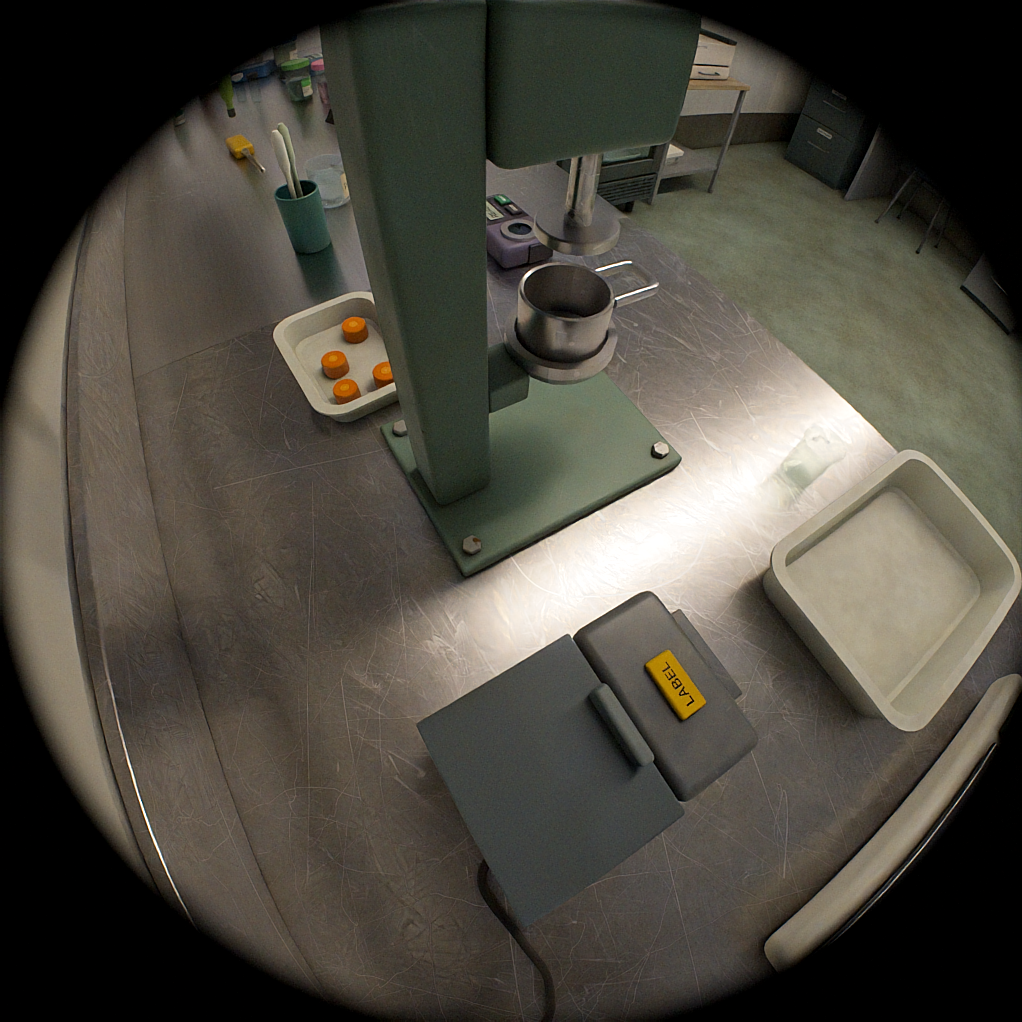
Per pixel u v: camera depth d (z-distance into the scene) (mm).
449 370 260
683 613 330
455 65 138
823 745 319
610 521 401
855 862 257
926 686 312
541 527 379
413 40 124
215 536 375
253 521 383
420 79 137
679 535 398
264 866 265
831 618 364
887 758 314
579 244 240
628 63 157
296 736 306
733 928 259
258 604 349
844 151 2533
